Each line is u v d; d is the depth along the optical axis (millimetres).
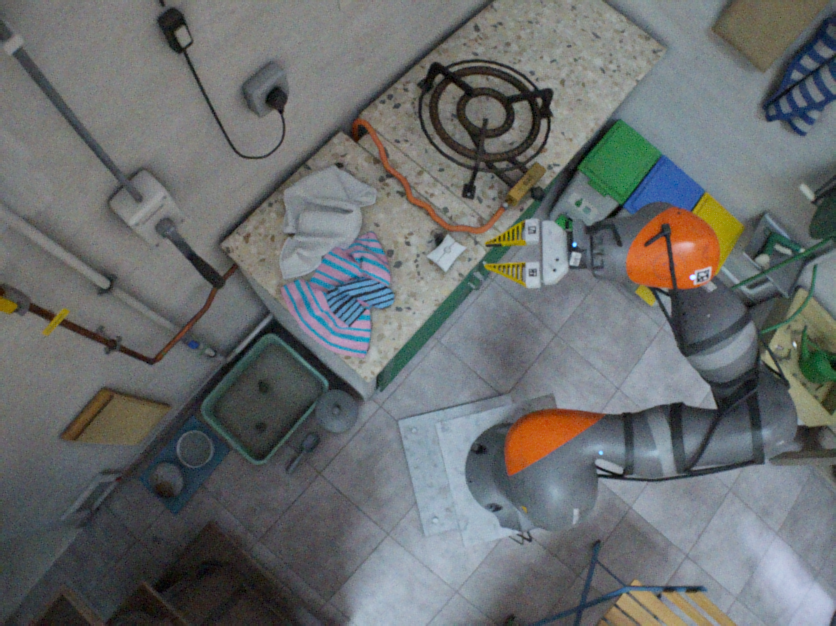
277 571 1936
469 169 1457
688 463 971
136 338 1350
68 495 1614
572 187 2054
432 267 1382
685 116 1818
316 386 2073
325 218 1344
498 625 1945
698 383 2237
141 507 1947
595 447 1009
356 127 1447
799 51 1303
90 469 1639
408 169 1443
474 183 1448
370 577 1958
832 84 1224
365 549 1982
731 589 2027
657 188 1923
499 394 2165
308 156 1450
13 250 783
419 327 1358
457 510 1399
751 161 1742
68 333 1072
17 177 696
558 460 1012
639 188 1922
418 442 2083
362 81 1385
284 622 1706
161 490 1961
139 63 752
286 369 2078
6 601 1785
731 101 1622
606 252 854
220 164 1138
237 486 2001
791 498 2140
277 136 1248
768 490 2143
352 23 1146
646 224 835
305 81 1173
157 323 1394
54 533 1880
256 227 1373
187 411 2043
